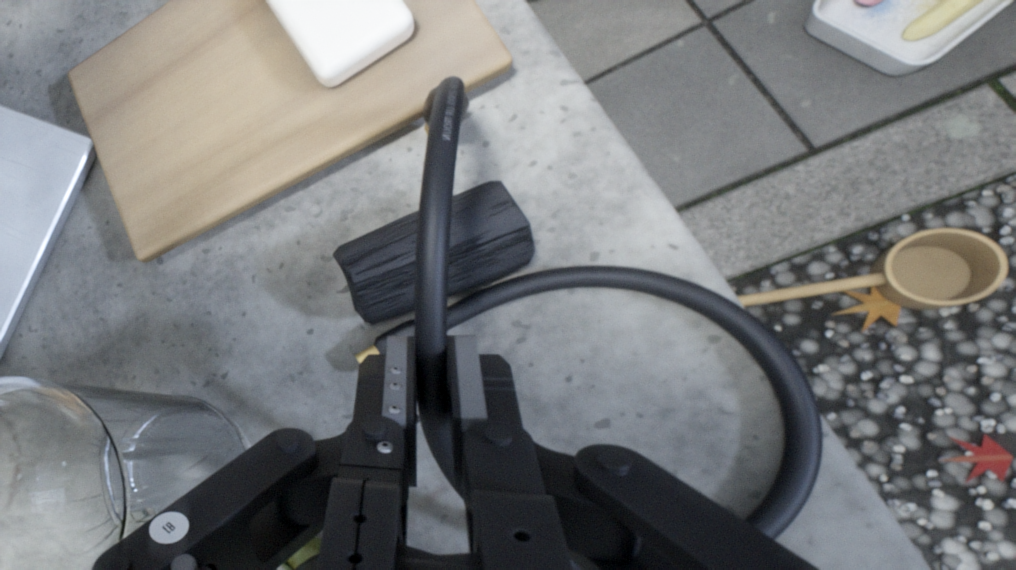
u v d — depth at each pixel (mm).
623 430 207
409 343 167
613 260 216
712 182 740
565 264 222
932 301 609
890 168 674
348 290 254
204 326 280
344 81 250
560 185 226
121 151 293
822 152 703
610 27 811
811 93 712
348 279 230
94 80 306
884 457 646
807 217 698
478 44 230
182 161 278
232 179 265
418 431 235
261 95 265
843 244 683
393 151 255
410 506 232
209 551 130
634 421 207
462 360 156
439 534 227
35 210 320
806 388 184
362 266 226
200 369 278
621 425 208
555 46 235
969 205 642
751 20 747
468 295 234
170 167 280
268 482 136
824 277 686
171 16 292
